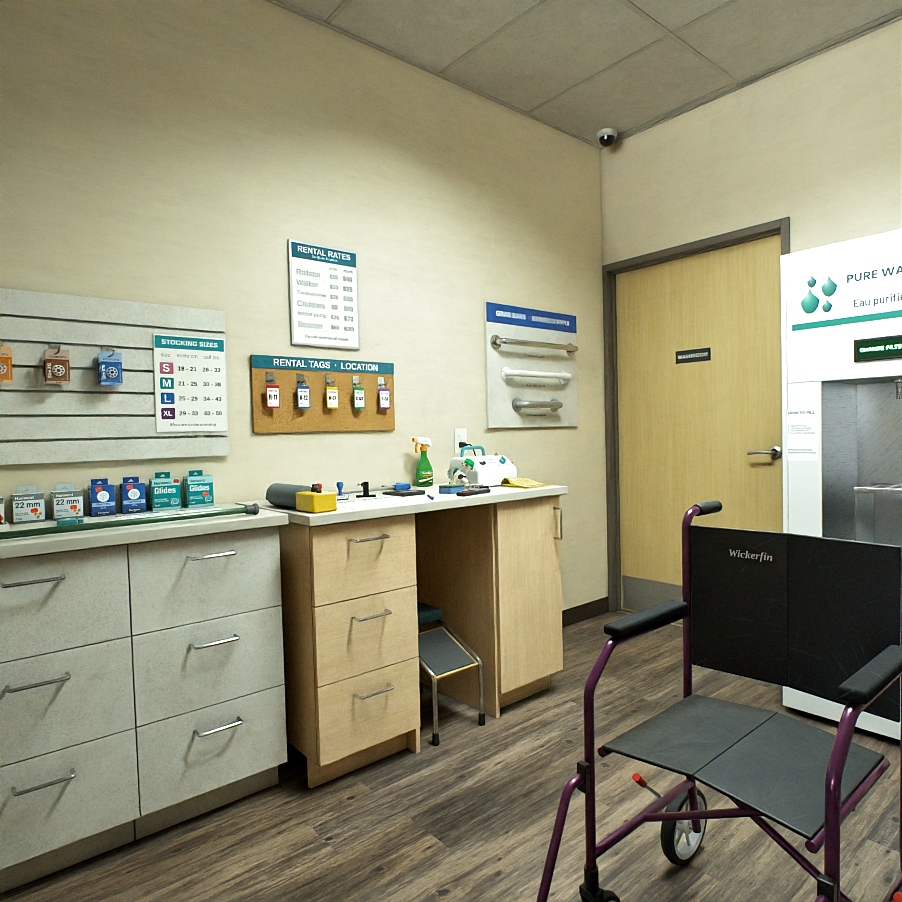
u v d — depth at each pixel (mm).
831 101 2812
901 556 1194
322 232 2573
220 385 2281
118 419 2069
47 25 1943
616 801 1892
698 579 1520
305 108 2518
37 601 1543
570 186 3596
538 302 3426
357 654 2026
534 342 3278
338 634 1980
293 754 2224
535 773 2061
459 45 2734
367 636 2050
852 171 2761
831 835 936
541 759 2149
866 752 1209
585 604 3708
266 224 2417
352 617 2008
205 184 2265
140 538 1672
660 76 3015
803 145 2911
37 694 1543
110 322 2054
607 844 1330
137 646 1692
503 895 1518
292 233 2487
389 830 1782
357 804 1912
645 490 3715
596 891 1295
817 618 1330
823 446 2332
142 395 2117
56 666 1569
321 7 2466
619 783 1989
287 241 2474
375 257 2741
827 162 2836
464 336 3079
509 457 3289
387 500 2259
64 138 1977
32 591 1536
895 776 1975
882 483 2422
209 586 1817
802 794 1074
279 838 1756
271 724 1942
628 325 3760
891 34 2624
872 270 2171
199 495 2201
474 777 2047
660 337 3600
